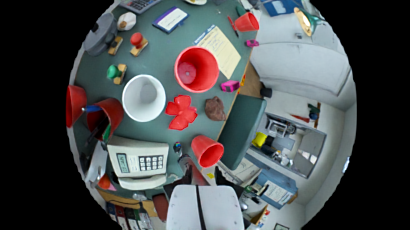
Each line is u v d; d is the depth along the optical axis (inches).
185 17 6.49
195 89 7.76
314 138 81.61
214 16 8.80
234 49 12.99
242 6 9.91
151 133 9.02
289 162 101.81
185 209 2.27
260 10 14.88
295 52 26.95
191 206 2.52
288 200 21.05
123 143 5.83
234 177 33.59
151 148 8.06
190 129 12.31
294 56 29.98
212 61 7.81
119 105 5.51
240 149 13.84
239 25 10.84
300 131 165.30
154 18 4.80
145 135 8.56
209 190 3.92
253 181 39.14
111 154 4.20
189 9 6.43
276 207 23.75
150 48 6.37
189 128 12.17
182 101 10.14
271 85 74.55
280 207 21.55
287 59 36.26
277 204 24.97
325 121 29.84
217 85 13.08
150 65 7.09
